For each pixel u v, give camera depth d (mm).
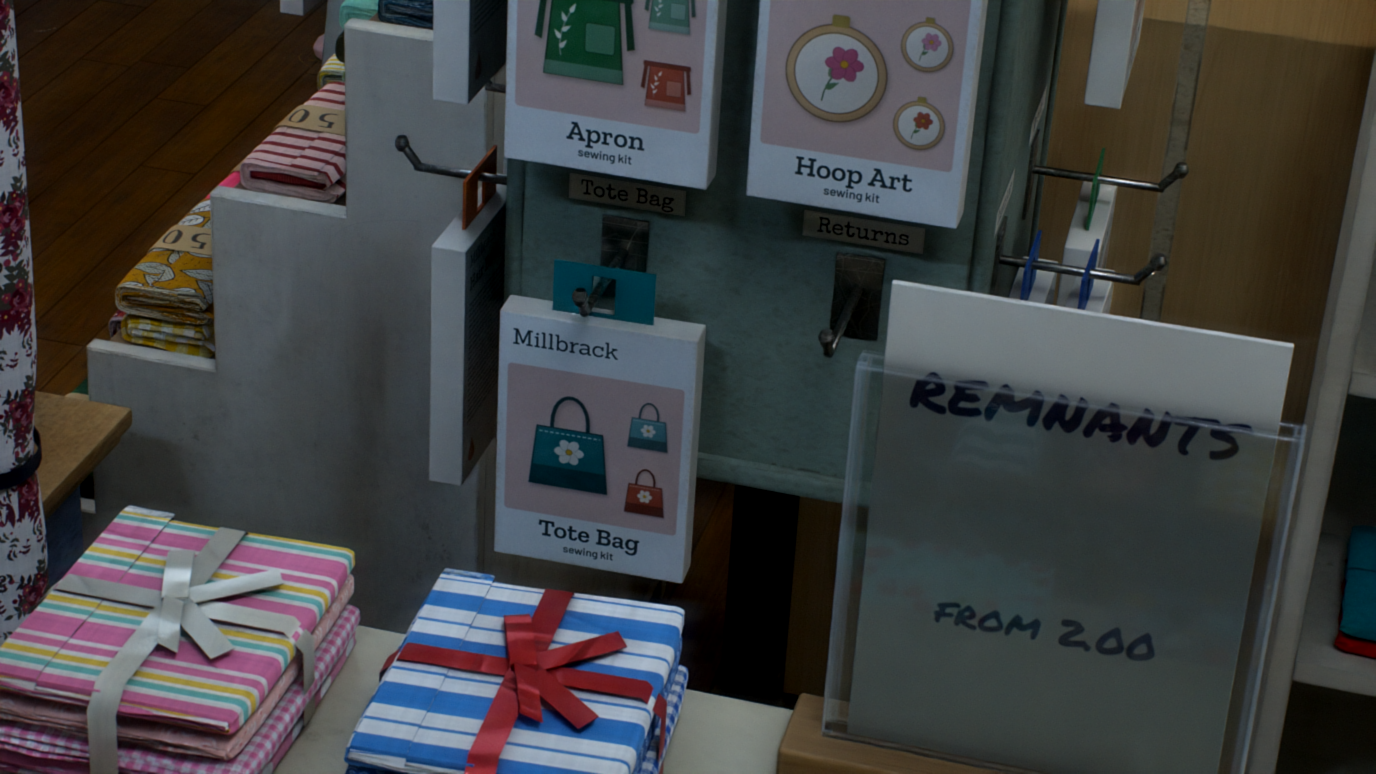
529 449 1582
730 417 1600
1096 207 1715
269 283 2025
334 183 2030
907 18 1401
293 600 1116
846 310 1509
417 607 2127
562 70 1466
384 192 1964
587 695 1067
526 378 1560
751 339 1573
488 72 1593
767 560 1782
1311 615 2186
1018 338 1013
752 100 1504
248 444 2097
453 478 1685
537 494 1595
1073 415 1022
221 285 2037
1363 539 2235
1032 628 1069
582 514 1594
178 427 2107
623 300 1533
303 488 2103
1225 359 995
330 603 1128
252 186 2035
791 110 1442
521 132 1490
